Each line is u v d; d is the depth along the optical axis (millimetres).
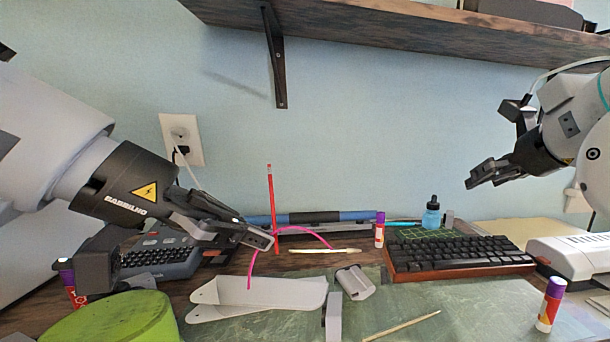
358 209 717
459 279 473
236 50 531
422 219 691
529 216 885
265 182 632
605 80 272
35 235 378
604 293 491
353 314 375
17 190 177
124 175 214
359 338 335
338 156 655
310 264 495
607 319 424
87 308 262
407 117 666
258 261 496
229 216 285
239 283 398
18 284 355
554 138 323
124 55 490
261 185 632
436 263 463
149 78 511
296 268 480
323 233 605
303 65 569
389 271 470
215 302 370
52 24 453
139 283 362
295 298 389
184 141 557
